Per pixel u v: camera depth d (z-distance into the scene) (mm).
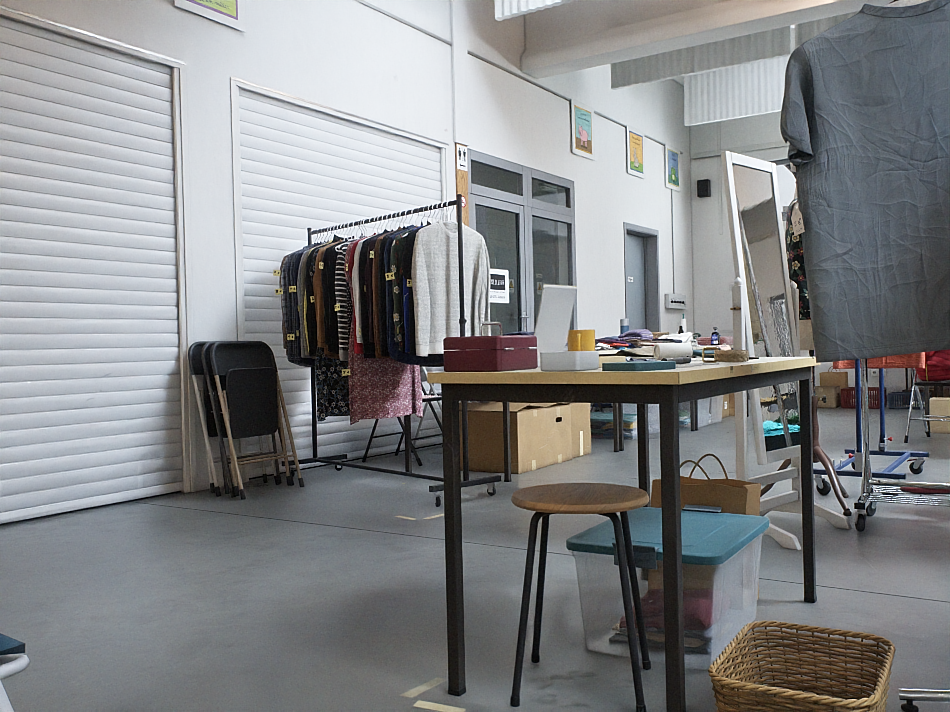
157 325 4957
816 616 2559
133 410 4821
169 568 3307
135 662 2314
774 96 10293
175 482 5057
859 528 3629
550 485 2194
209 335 5220
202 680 2175
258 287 5585
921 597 2724
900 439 6841
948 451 6083
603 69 9841
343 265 4999
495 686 2089
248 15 5516
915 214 1798
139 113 4884
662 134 11288
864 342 1795
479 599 2803
